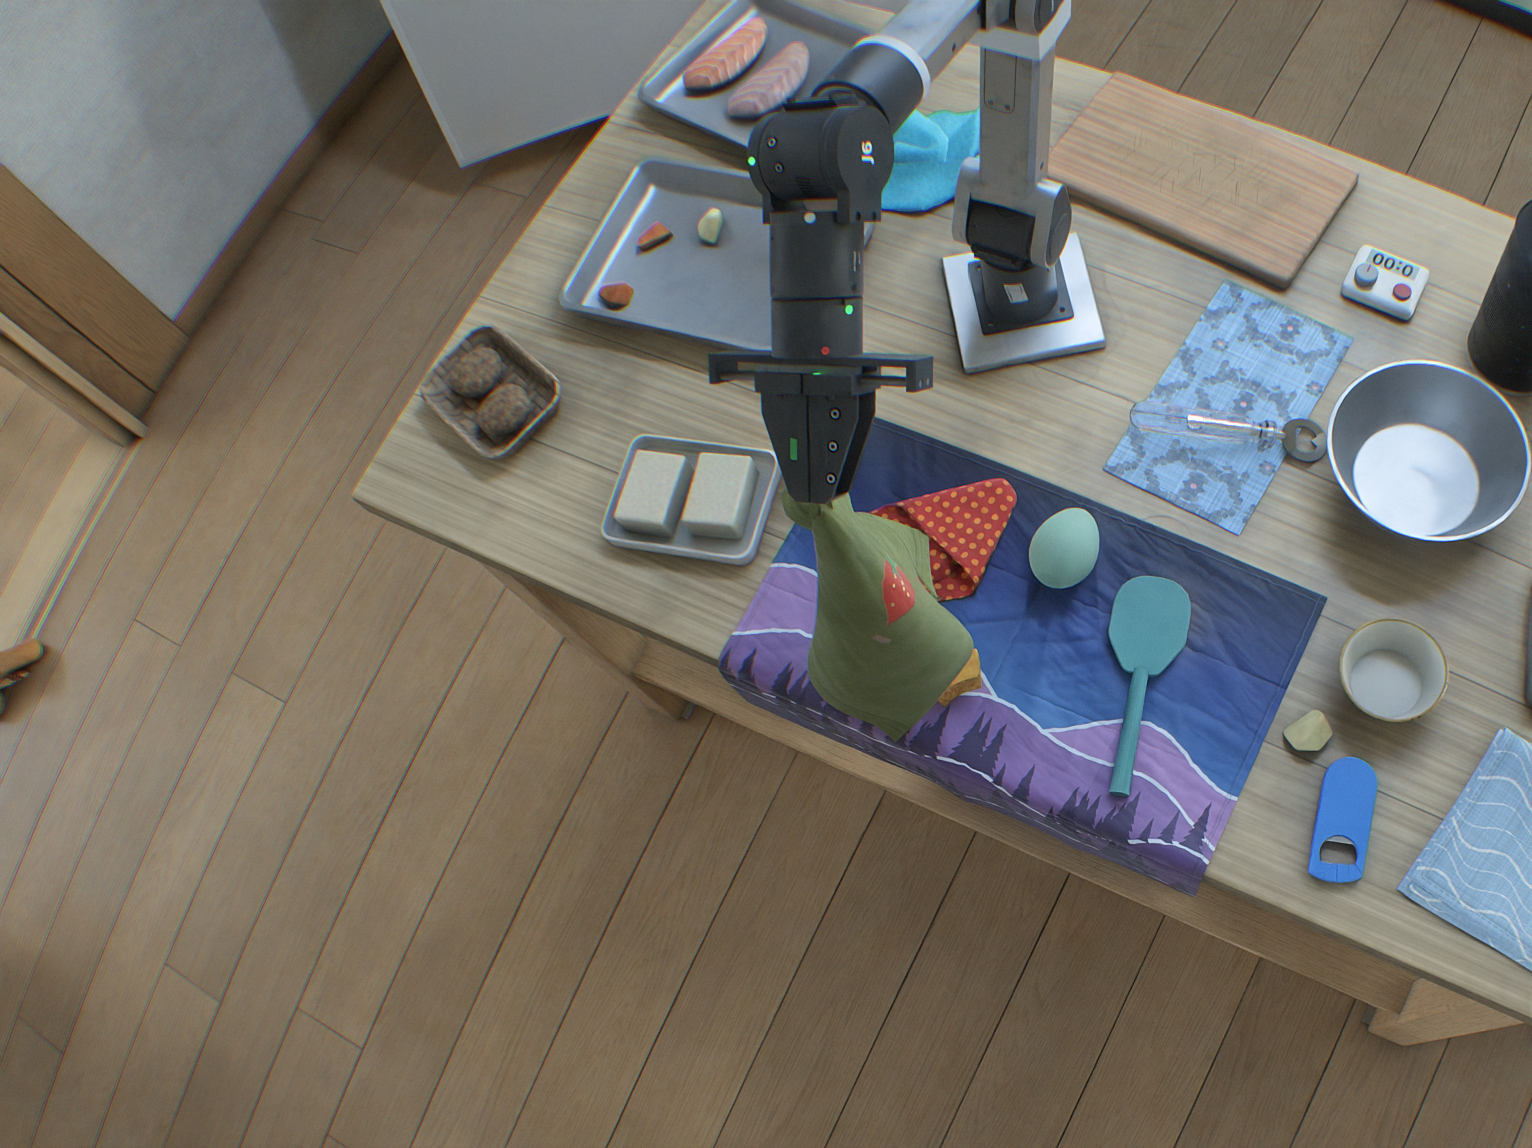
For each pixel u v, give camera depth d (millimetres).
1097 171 1265
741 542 1195
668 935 1980
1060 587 1158
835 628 969
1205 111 1283
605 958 1972
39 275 1768
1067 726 1162
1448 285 1261
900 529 1050
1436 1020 1569
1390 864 1140
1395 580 1193
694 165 1252
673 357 1242
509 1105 1923
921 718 1162
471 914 1984
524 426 1223
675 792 2026
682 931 1981
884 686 1061
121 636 2086
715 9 1346
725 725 2048
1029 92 958
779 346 762
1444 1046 1951
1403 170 2275
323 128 2276
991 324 1232
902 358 761
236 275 2252
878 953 1977
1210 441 1219
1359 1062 1946
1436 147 2288
